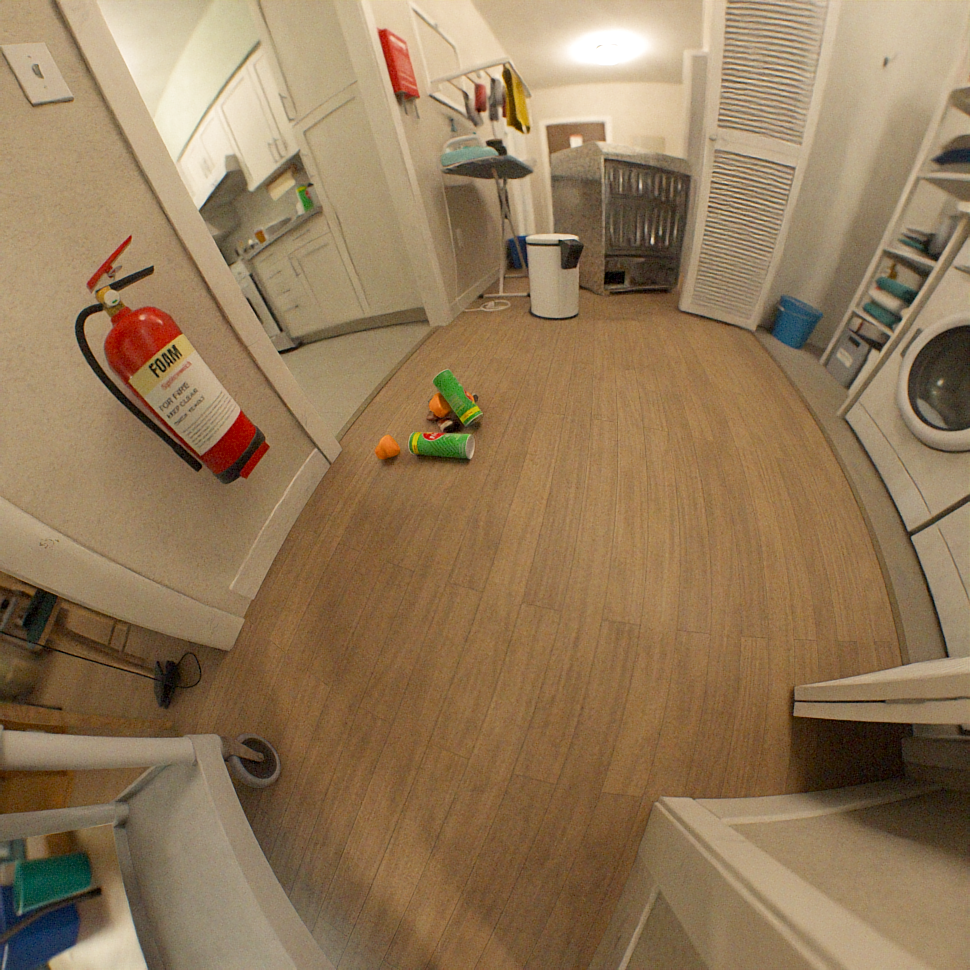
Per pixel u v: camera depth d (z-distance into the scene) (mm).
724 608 418
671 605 456
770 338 1000
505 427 823
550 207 3087
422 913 155
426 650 499
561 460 717
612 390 853
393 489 758
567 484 671
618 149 696
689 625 423
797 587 377
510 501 671
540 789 308
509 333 1212
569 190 1073
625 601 486
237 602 569
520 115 688
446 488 727
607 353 998
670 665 391
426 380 1066
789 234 599
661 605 462
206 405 345
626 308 1285
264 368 557
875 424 418
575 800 283
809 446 567
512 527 631
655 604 467
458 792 321
